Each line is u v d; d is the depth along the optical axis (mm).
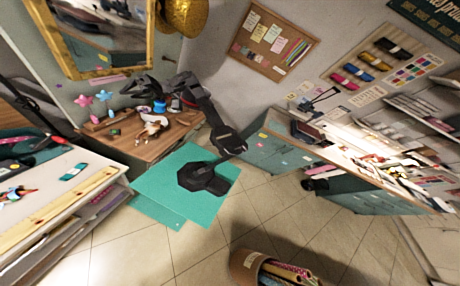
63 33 327
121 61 496
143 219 1088
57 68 428
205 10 590
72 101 534
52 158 485
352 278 1423
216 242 1174
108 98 616
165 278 920
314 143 1447
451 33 913
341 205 2029
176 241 1074
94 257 864
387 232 2155
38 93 986
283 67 1359
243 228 1341
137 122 812
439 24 900
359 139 1706
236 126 2204
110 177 516
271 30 1171
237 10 1144
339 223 1886
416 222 2194
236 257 1077
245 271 918
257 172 1946
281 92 1564
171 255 1009
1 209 368
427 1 849
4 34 314
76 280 783
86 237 908
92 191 469
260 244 1301
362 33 1036
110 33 407
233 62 1469
